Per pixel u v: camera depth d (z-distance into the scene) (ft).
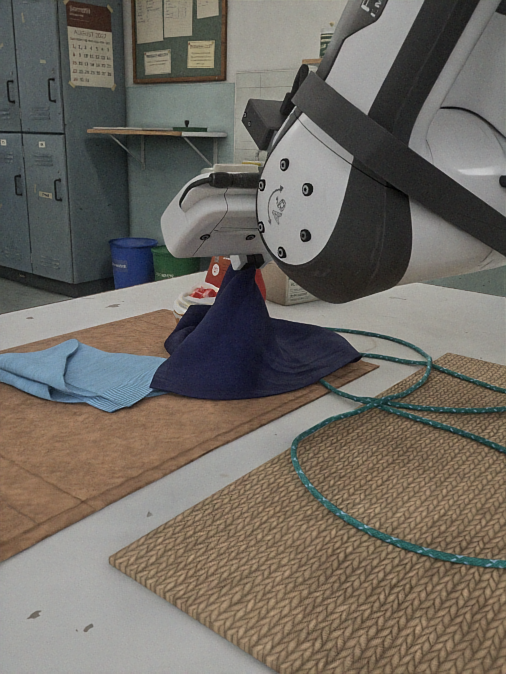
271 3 10.012
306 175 0.991
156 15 11.481
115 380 1.803
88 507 1.242
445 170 1.018
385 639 0.926
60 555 1.112
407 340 2.349
